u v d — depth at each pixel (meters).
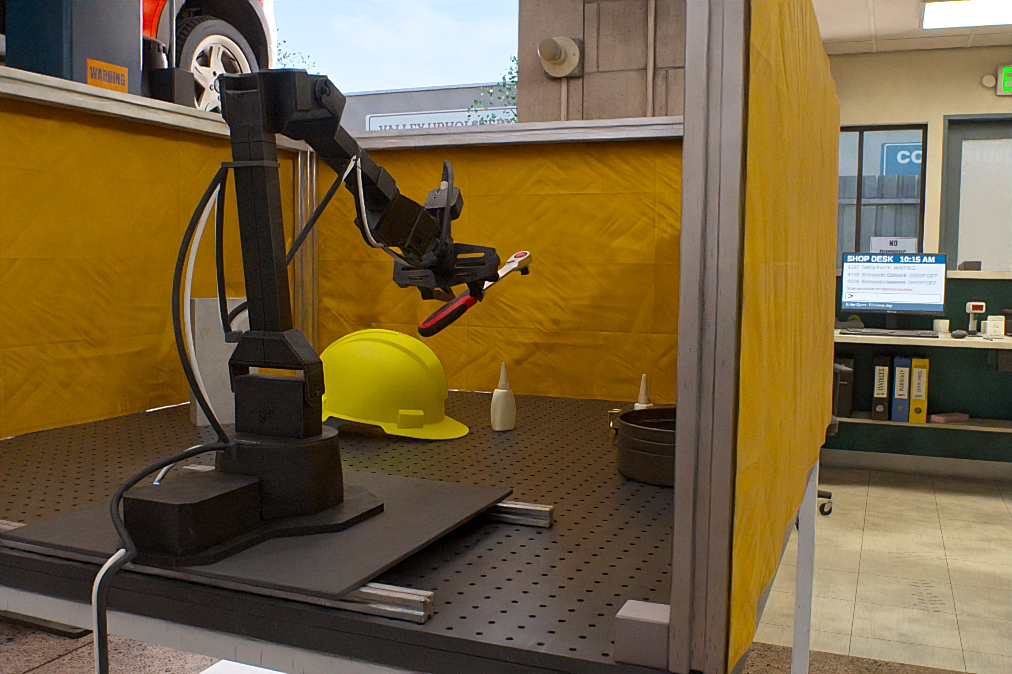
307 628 0.774
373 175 1.082
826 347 1.500
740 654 0.686
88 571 0.862
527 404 1.918
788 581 3.207
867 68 6.572
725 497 0.636
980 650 2.614
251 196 0.924
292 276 2.211
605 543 0.969
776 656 2.584
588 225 1.974
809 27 1.006
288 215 2.185
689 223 0.631
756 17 0.625
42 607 0.905
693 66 0.622
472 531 1.008
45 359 1.556
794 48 0.848
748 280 0.641
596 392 2.001
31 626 2.698
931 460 4.845
